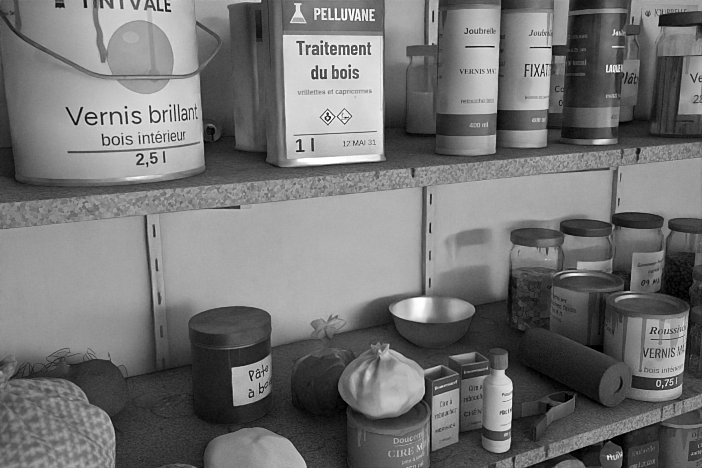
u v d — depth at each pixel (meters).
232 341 0.845
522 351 1.008
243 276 1.085
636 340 0.912
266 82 0.685
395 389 0.741
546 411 0.887
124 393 0.878
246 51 0.782
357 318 1.200
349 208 1.152
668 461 1.013
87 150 0.562
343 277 1.171
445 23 0.724
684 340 0.921
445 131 0.745
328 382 0.873
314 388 0.880
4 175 0.634
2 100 0.886
